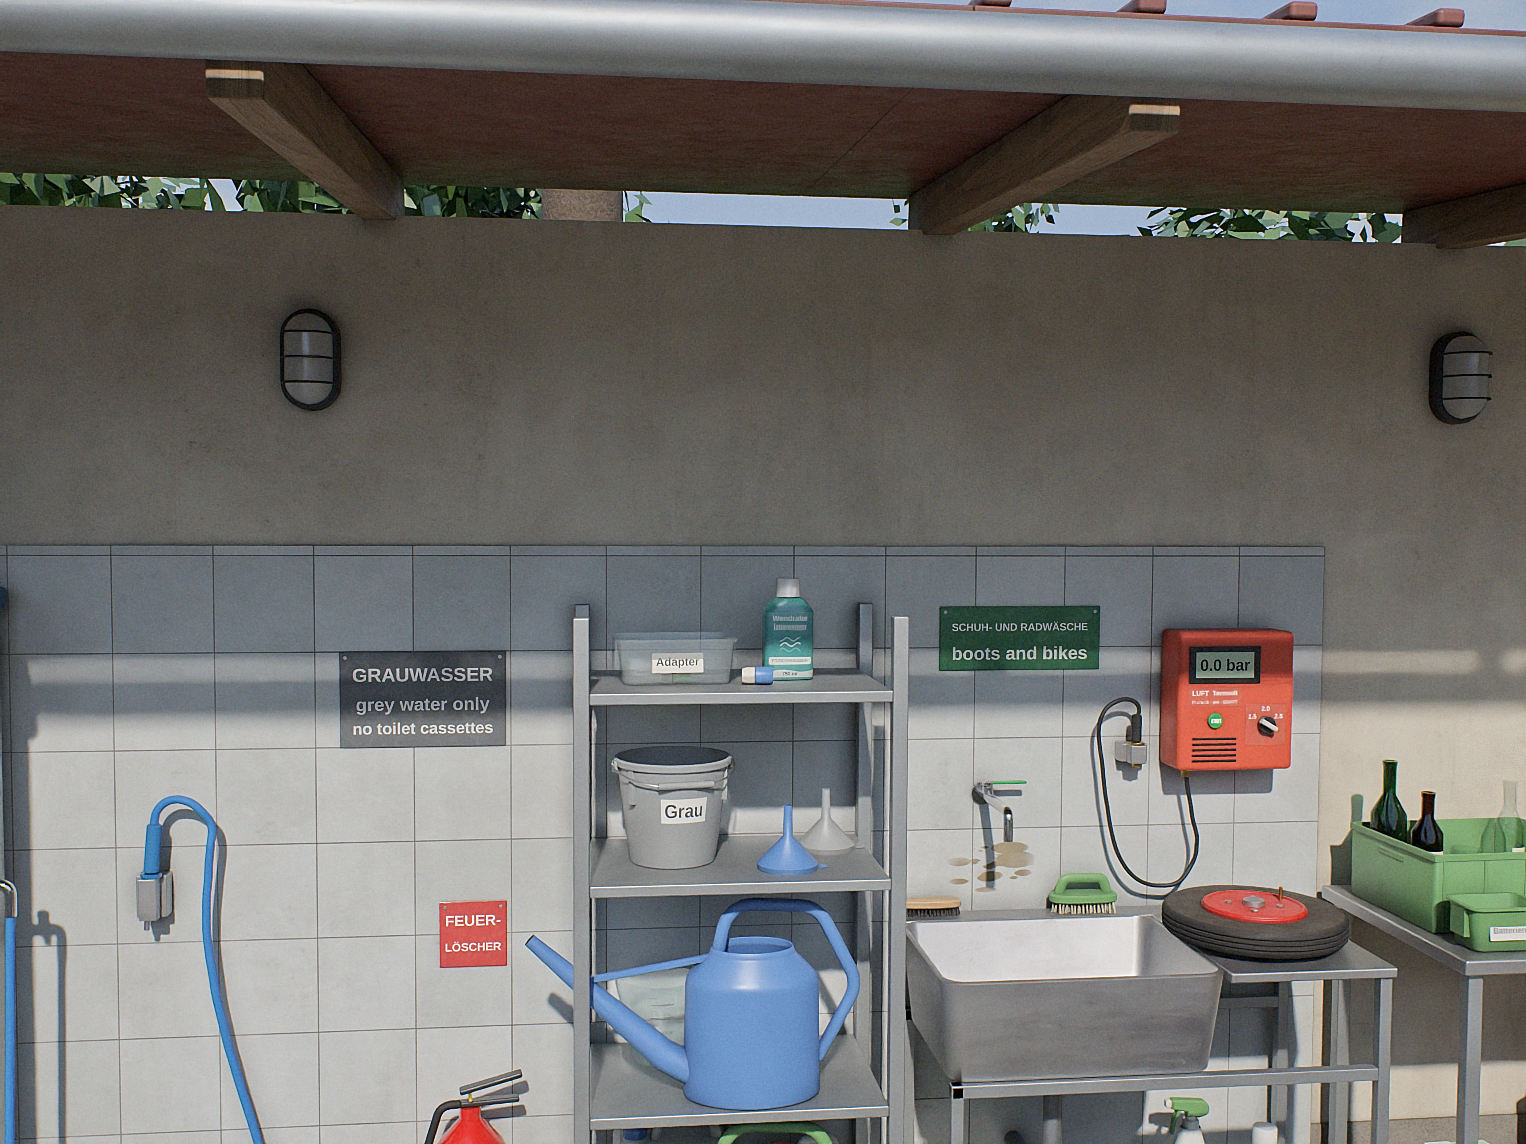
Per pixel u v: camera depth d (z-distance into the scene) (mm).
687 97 2192
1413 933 2867
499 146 2640
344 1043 3011
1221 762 3090
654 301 3017
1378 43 1760
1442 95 1791
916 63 1701
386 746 2987
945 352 3095
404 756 2996
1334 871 3258
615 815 3054
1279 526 3202
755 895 3097
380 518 2974
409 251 2954
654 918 3074
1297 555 3202
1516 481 3263
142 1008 2960
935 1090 3166
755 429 3055
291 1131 3007
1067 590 3145
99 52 1630
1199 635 3071
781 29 1669
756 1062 2716
